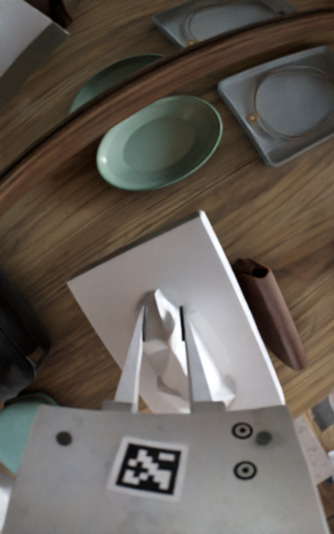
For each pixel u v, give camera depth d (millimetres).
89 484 73
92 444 88
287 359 272
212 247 208
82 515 61
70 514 61
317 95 281
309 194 304
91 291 233
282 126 289
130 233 306
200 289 219
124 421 99
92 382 337
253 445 88
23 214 298
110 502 67
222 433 94
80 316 321
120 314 236
